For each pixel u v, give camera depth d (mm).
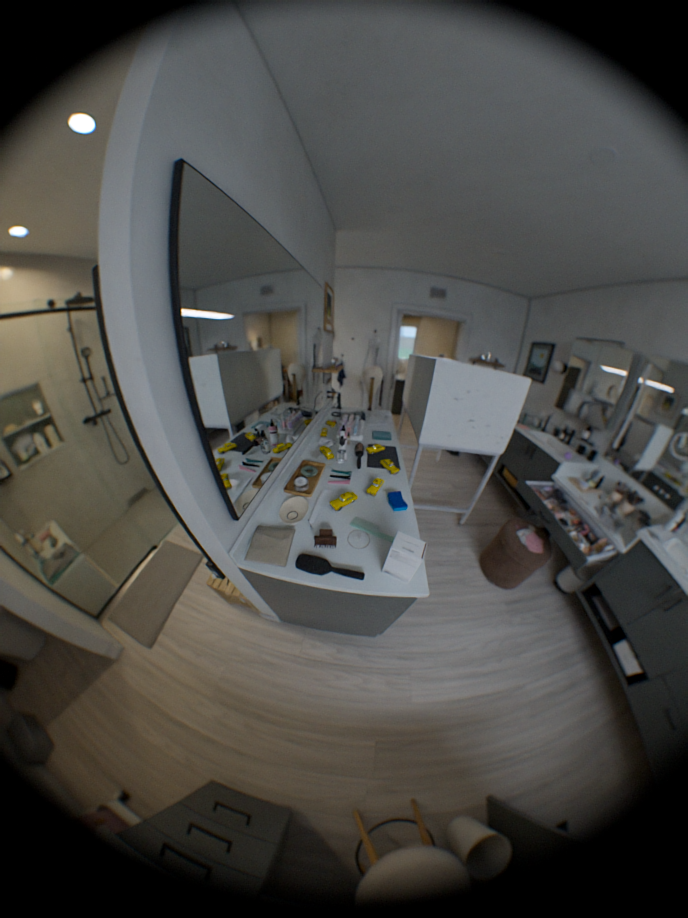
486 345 2237
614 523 643
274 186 374
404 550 465
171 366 290
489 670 624
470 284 1892
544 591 971
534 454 1454
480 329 2152
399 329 2371
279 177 371
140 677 413
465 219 824
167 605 839
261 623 915
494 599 1021
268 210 405
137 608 743
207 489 428
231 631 832
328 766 284
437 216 873
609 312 792
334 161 495
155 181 103
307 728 442
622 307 656
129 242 130
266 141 230
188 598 939
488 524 1667
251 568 527
